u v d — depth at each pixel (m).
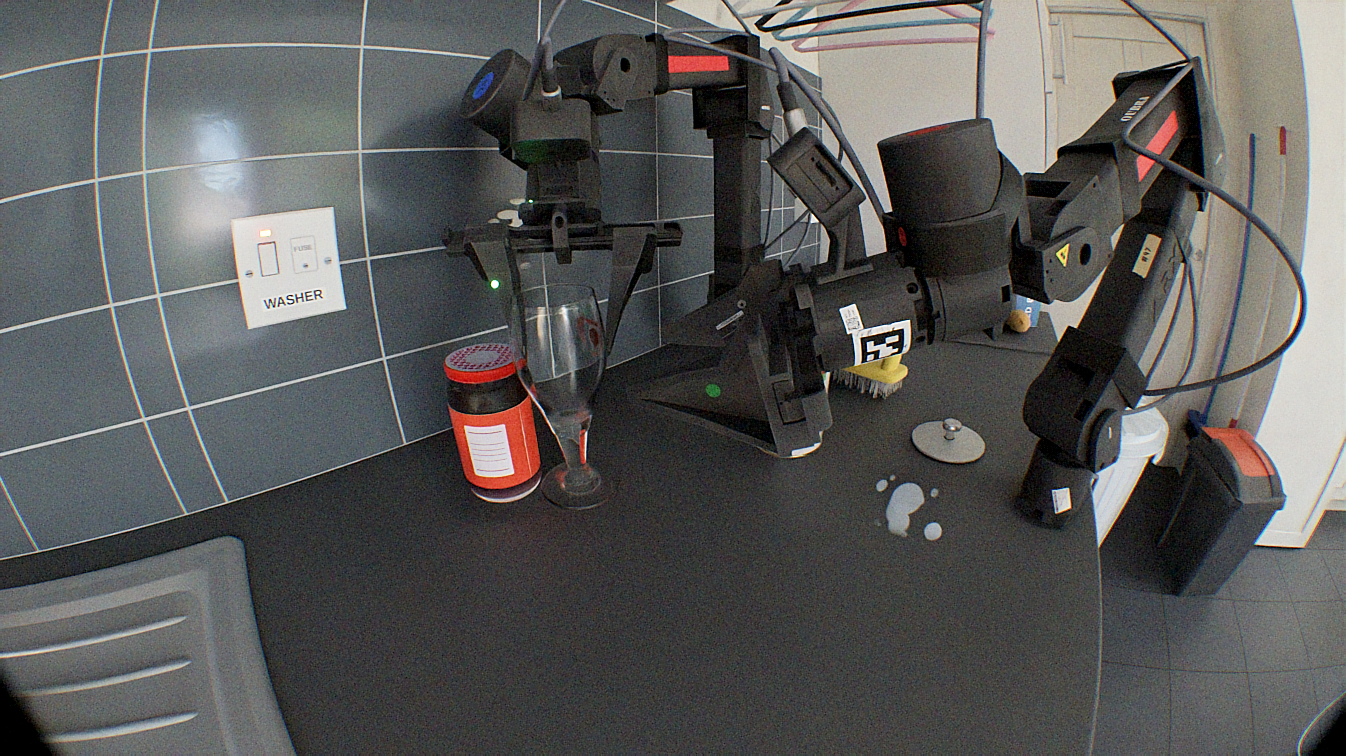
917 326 0.208
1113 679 0.512
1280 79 0.557
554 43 0.499
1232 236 1.009
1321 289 0.479
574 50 0.346
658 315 0.716
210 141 0.238
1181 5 0.953
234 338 0.273
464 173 0.441
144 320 0.203
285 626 0.166
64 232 0.134
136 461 0.184
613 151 0.600
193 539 0.197
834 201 0.203
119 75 0.155
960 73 0.884
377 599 0.216
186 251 0.233
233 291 0.271
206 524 0.220
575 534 0.313
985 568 0.241
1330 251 0.441
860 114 1.067
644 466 0.410
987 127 0.174
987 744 0.113
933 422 0.449
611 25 0.562
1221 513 0.585
